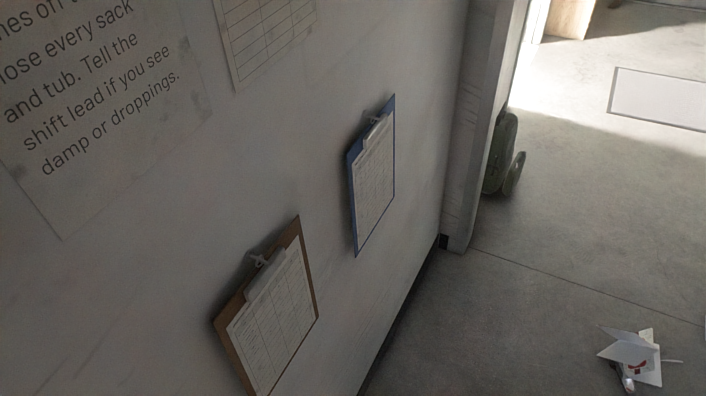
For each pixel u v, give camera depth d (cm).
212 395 76.7
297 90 71.9
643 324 195.7
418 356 189.7
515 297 207.0
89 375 51.2
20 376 43.5
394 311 185.8
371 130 97.6
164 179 52.5
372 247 132.5
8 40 34.1
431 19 118.6
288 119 72.1
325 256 102.7
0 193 37.0
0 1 32.9
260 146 67.5
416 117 132.8
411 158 141.0
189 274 61.7
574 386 179.0
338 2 75.0
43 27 35.9
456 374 184.0
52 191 40.7
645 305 201.8
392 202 136.9
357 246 111.9
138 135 47.0
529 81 326.1
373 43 91.6
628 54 345.7
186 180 55.8
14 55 34.7
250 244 73.1
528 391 178.4
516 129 236.5
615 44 356.6
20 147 37.1
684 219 234.3
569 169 262.7
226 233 66.4
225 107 58.1
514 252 224.2
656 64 334.7
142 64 45.0
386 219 136.7
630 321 196.9
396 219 146.6
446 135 174.2
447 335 195.7
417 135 139.2
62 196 41.7
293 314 90.1
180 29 47.9
